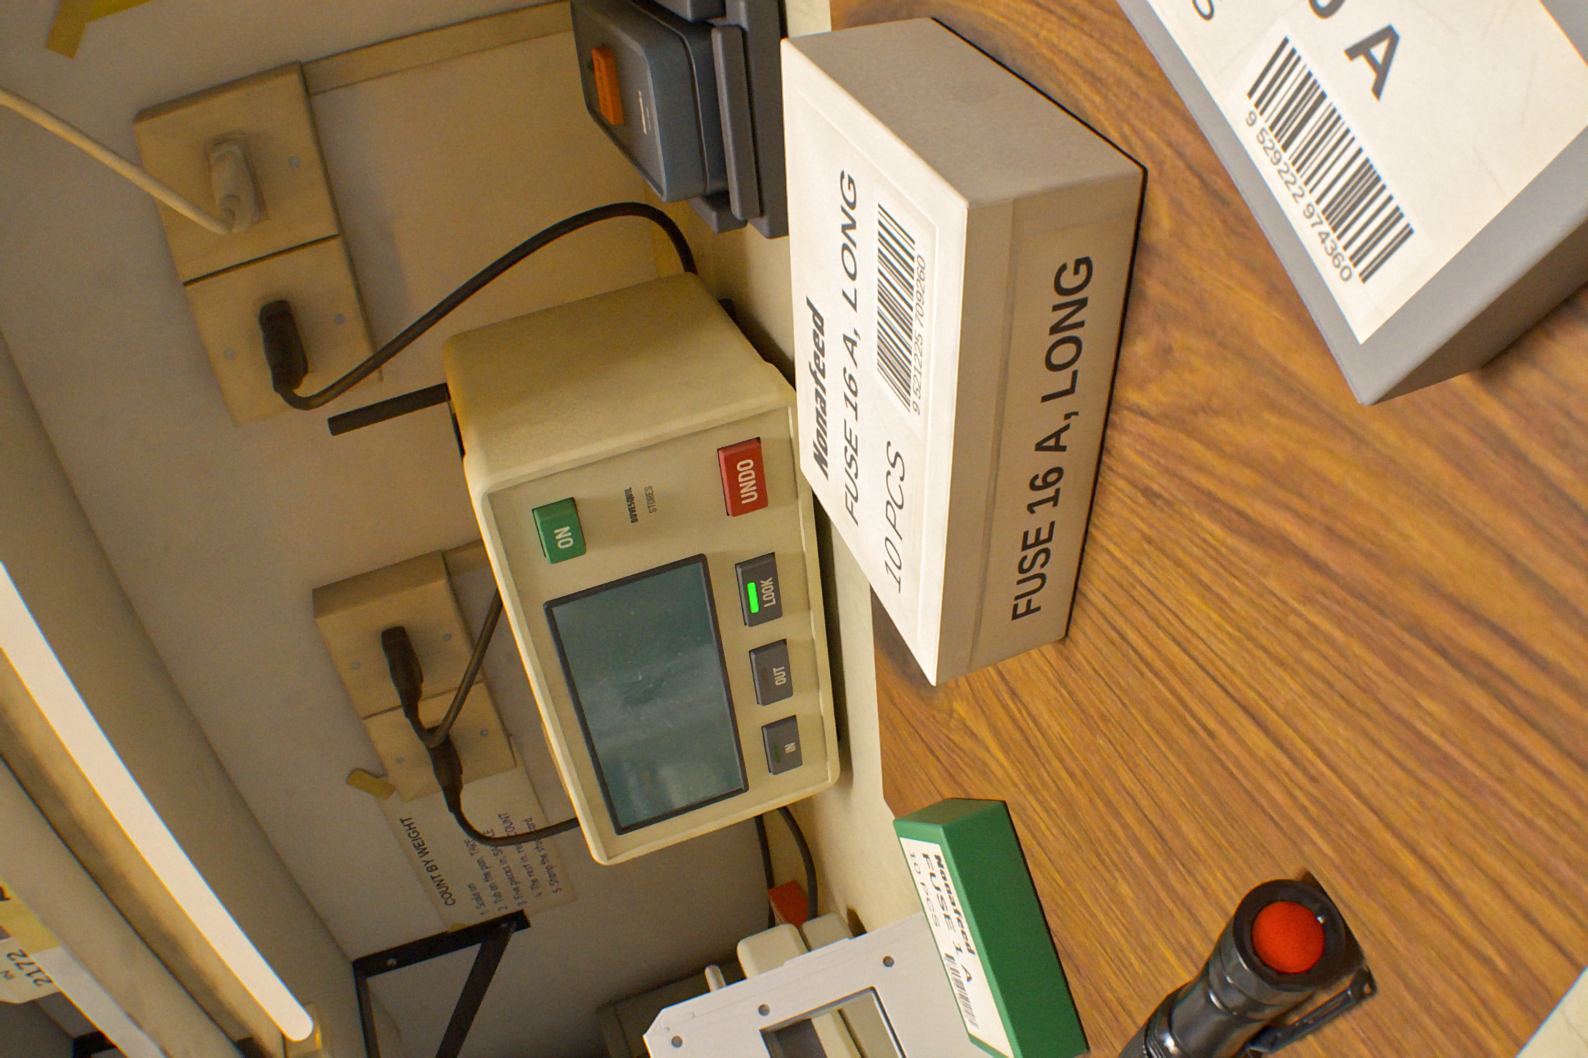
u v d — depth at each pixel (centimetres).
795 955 58.7
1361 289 11.5
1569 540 12.1
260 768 69.7
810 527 42.8
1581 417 11.4
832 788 57.5
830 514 29.3
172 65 45.7
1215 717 21.2
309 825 74.0
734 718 46.8
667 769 47.2
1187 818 23.3
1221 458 18.8
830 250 23.3
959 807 35.4
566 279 60.7
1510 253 9.4
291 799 72.1
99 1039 76.3
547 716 42.8
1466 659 14.3
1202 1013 20.4
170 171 45.9
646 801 47.8
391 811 75.9
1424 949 16.5
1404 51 9.8
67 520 52.2
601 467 37.9
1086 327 19.9
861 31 22.6
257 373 53.1
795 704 48.0
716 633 43.8
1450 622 14.5
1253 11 11.6
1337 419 15.7
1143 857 25.8
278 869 72.4
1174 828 24.0
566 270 60.4
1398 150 10.3
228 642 63.8
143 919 44.7
